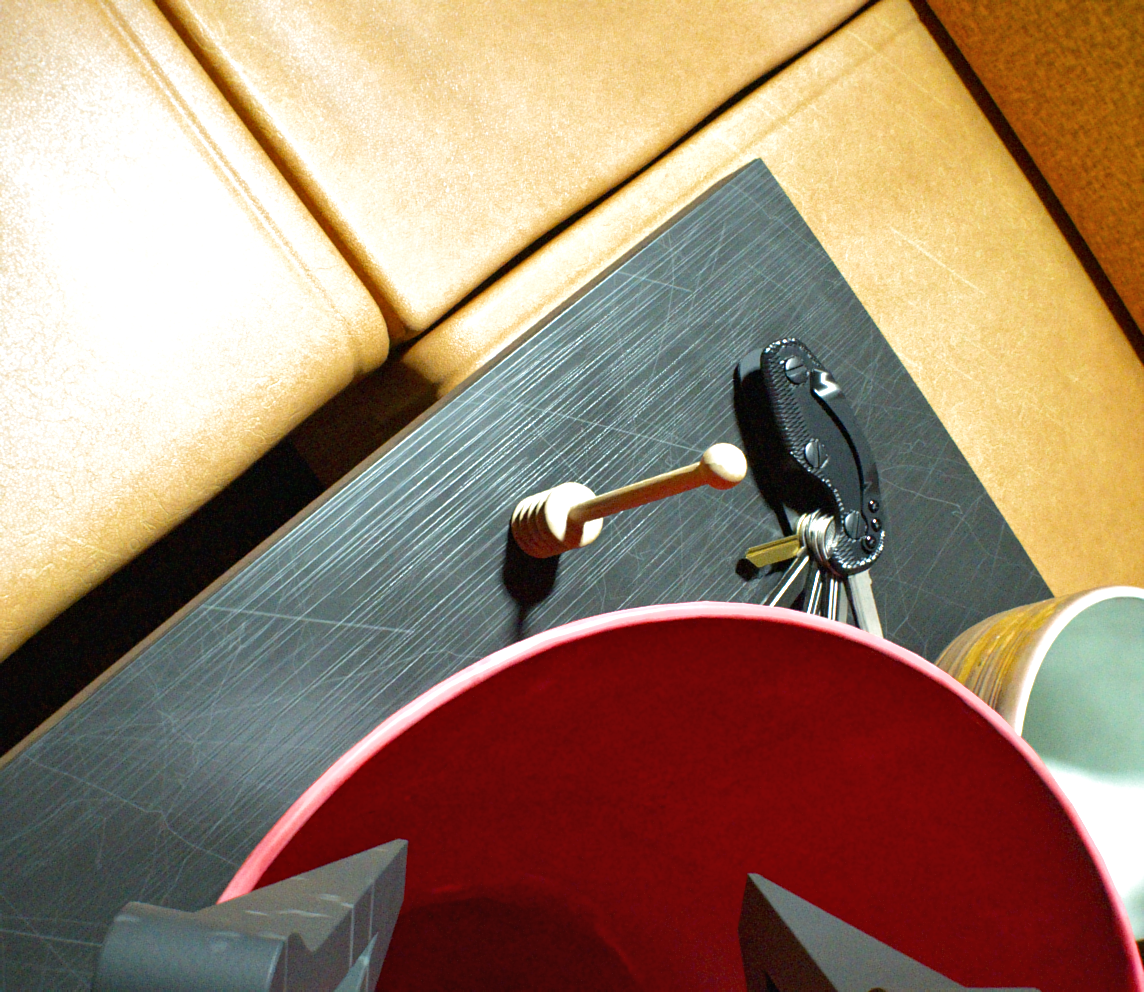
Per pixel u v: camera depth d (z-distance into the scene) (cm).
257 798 43.8
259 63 80.9
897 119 103.1
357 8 84.5
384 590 46.9
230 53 80.0
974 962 42.7
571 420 51.0
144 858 42.0
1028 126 104.8
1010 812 39.7
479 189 86.2
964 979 43.0
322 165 81.6
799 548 53.8
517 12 89.7
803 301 56.6
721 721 40.9
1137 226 103.1
